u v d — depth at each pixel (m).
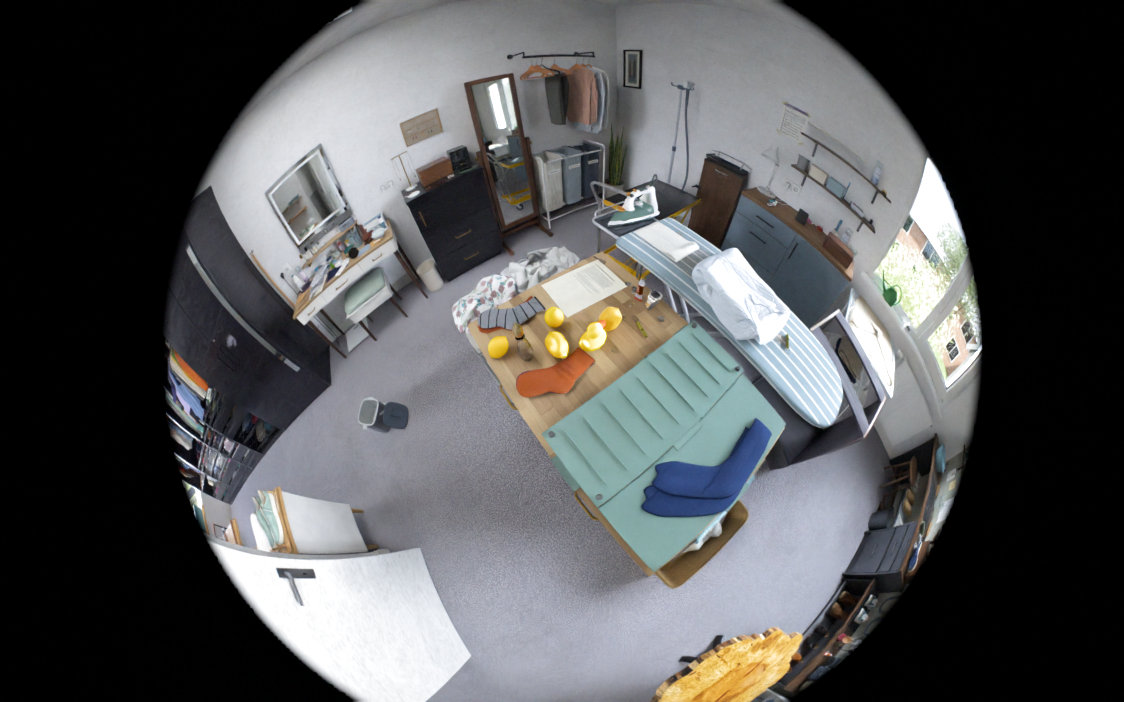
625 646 0.778
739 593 0.863
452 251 1.957
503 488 1.349
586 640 0.826
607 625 0.882
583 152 1.966
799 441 1.136
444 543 1.157
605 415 0.648
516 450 1.463
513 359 0.776
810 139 0.709
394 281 2.141
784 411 1.247
